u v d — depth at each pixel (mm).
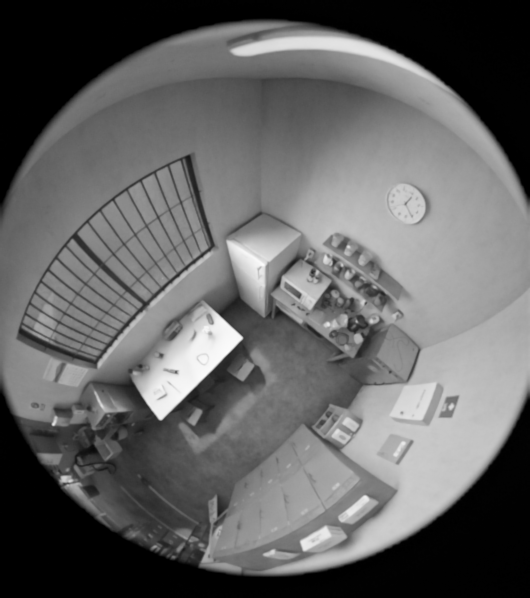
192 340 1926
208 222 1534
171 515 875
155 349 1846
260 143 1173
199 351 1871
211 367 1794
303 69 274
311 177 1196
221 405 2207
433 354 1211
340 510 371
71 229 489
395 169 684
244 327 2778
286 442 1845
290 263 2093
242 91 605
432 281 986
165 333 1795
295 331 2759
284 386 2365
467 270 646
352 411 1978
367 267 1354
